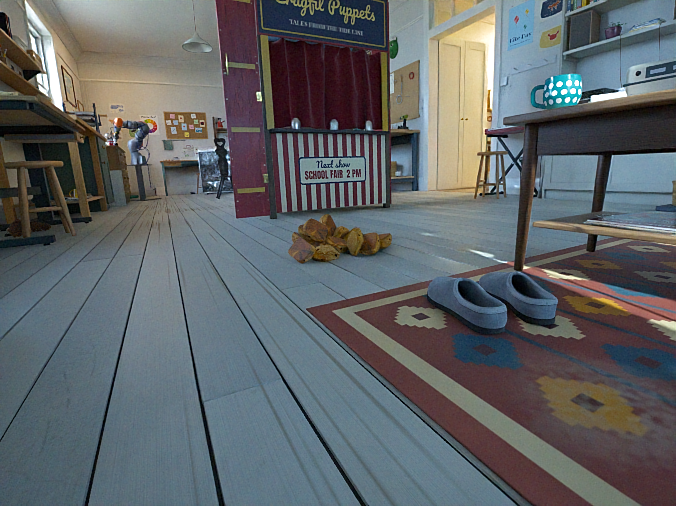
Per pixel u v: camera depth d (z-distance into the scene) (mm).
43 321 759
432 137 4959
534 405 422
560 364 507
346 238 1425
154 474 347
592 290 800
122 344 646
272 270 1111
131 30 5760
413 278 973
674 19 2260
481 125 5375
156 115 7407
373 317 709
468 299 746
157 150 7540
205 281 1021
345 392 475
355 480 334
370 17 2514
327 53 2485
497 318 600
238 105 2201
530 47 3421
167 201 5294
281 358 571
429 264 1106
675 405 402
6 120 2051
